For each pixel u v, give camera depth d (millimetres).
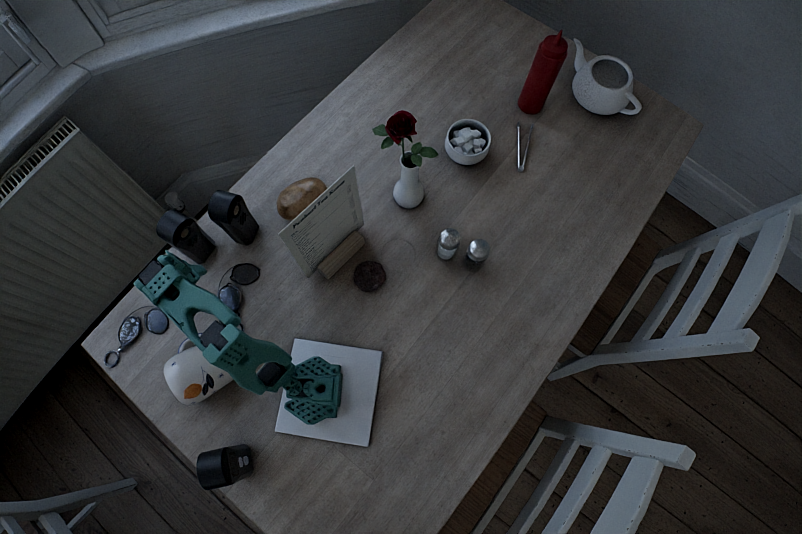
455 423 728
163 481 1357
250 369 563
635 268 1133
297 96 1321
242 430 719
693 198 1650
